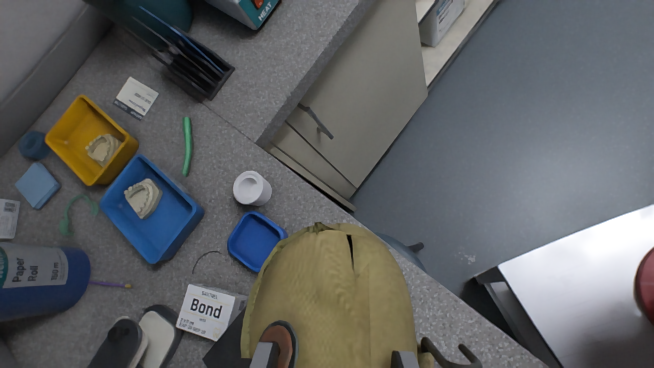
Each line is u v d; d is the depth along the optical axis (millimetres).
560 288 560
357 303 145
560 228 1293
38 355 743
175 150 769
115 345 599
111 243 761
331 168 1130
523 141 1401
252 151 705
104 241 768
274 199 663
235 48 784
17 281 647
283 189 662
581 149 1334
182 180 743
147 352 653
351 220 605
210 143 744
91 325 724
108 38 925
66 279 713
